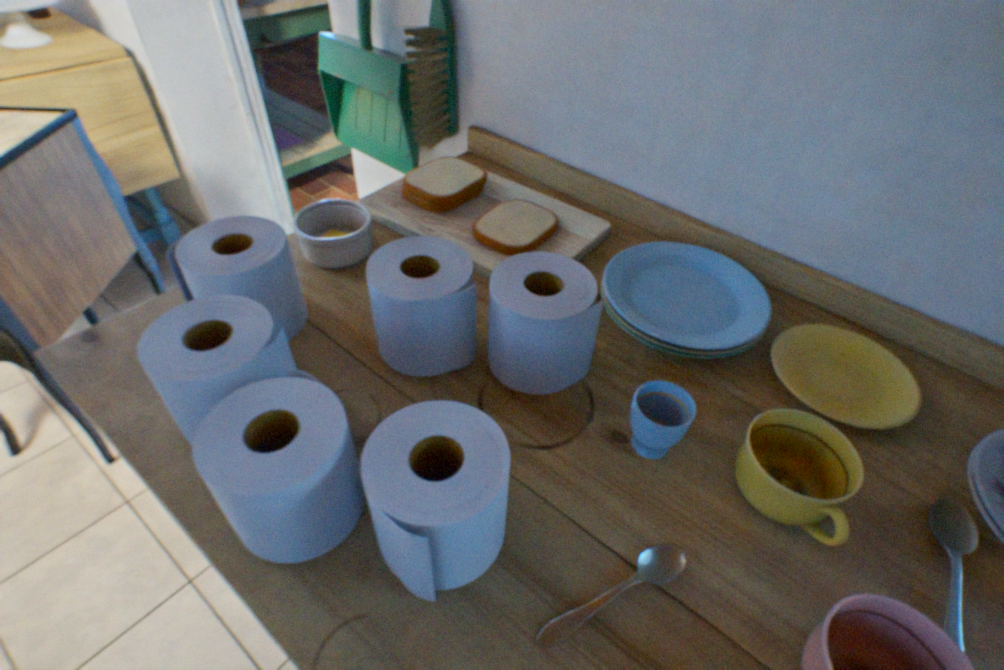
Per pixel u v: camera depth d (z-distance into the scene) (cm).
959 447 53.2
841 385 57.4
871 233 60.9
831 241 64.0
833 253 64.6
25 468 144.0
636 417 47.3
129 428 49.9
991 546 46.1
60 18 170.0
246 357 43.3
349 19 96.7
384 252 54.0
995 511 45.5
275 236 55.0
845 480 45.2
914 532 46.6
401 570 39.4
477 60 83.3
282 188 210.6
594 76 72.4
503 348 52.7
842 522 40.8
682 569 42.6
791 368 58.0
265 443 41.4
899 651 37.9
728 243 70.3
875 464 51.3
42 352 55.8
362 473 36.6
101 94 156.5
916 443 53.3
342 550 43.0
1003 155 50.7
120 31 160.6
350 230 72.9
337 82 103.2
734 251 70.4
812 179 61.8
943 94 51.1
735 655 39.0
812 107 58.2
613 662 38.3
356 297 64.4
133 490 141.0
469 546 37.5
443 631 39.2
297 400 40.6
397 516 34.5
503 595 41.2
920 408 56.6
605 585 42.1
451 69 85.6
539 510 46.3
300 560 42.0
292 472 36.3
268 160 200.7
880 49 52.3
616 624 40.1
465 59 84.7
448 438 39.1
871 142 56.5
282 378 42.0
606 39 68.7
